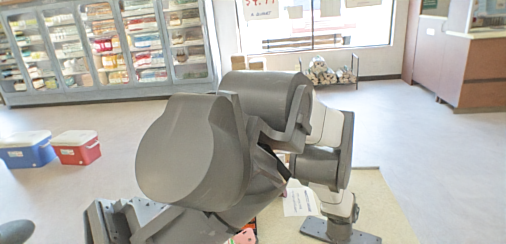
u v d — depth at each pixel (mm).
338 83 4770
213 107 162
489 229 1740
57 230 2169
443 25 3541
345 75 4647
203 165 148
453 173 2314
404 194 2141
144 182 162
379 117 3545
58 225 2224
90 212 225
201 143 153
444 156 2564
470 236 1709
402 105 3840
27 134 3256
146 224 217
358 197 868
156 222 216
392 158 2631
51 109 5600
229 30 5121
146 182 161
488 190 2074
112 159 3229
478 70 3119
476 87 3193
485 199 1990
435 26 3739
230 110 177
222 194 167
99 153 3296
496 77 3120
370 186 912
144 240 213
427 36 3972
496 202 1950
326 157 436
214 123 163
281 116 219
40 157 3182
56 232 2148
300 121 216
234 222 216
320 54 5059
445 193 2098
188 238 215
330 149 449
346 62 5048
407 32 4630
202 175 146
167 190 152
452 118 3292
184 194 147
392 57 4899
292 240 738
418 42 4261
